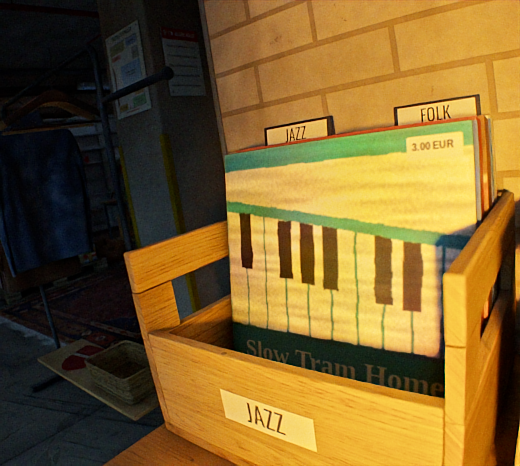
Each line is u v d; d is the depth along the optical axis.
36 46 5.891
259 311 0.527
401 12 0.524
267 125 0.713
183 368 0.430
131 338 2.594
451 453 0.252
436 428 0.256
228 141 0.779
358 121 0.606
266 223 0.510
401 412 0.271
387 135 0.402
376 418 0.286
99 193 8.363
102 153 8.540
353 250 0.436
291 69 0.655
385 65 0.558
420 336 0.392
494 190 0.436
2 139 1.661
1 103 7.192
